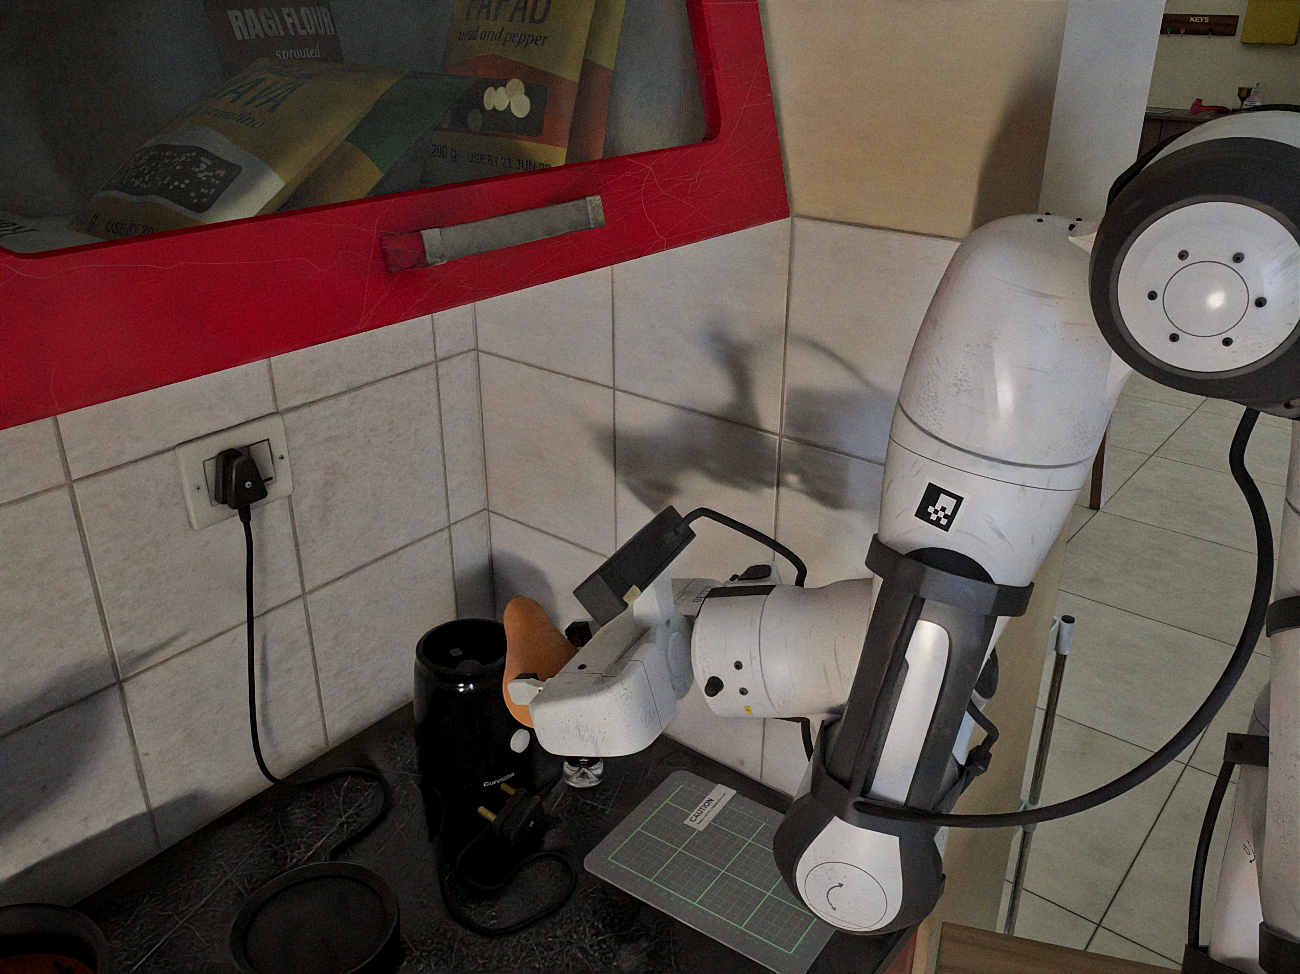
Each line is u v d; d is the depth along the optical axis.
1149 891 2.185
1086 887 2.194
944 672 0.585
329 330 0.592
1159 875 2.223
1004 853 1.277
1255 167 0.420
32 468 0.893
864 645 0.609
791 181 0.926
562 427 1.195
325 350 1.086
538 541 1.286
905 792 0.614
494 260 0.676
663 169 0.790
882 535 0.612
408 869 1.069
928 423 0.581
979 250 0.552
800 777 1.146
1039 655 1.159
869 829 0.611
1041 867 2.243
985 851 1.202
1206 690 2.794
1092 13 0.787
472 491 1.304
